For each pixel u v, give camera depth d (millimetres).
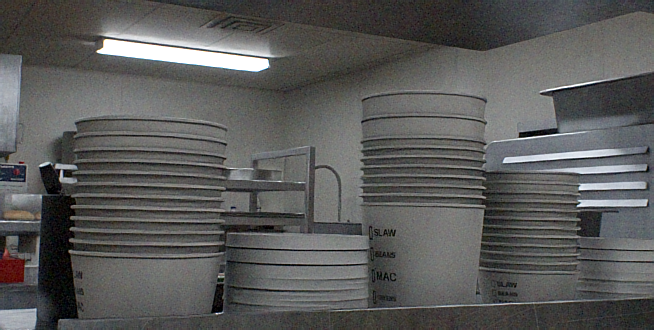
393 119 599
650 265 692
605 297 695
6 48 5865
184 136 493
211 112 7163
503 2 836
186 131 497
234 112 7268
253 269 537
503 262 650
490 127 4979
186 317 450
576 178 665
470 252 602
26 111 6417
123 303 483
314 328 488
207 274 509
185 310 497
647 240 694
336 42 5411
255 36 5288
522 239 647
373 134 614
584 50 4341
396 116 597
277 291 530
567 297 654
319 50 5682
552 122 4521
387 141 602
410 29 964
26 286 3121
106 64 6404
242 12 902
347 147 6491
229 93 7254
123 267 481
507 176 655
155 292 485
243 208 7265
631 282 690
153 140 487
